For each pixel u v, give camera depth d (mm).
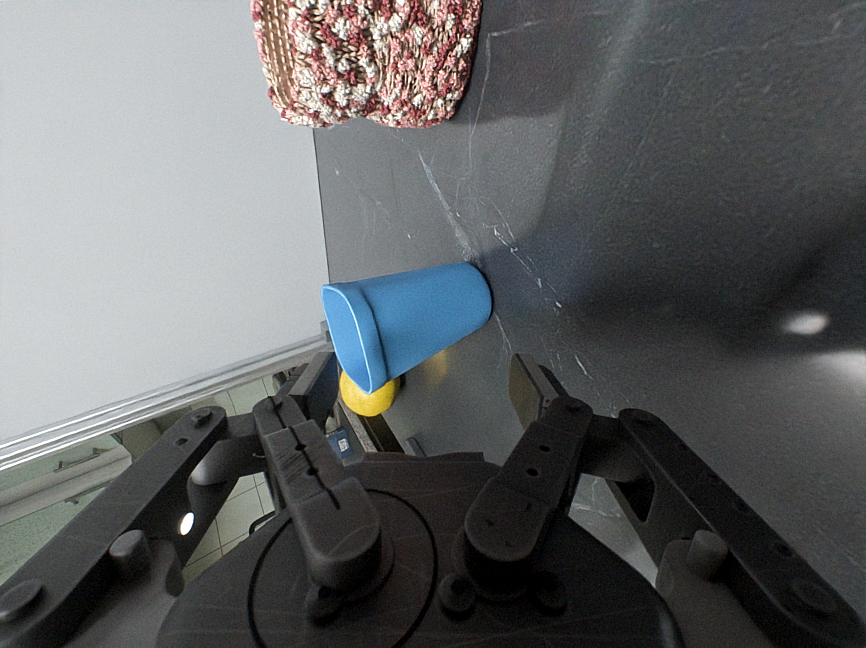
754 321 119
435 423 381
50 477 999
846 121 91
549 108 159
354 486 66
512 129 179
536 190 178
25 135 300
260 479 1376
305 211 481
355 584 55
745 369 126
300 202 469
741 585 60
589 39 136
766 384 122
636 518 91
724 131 111
